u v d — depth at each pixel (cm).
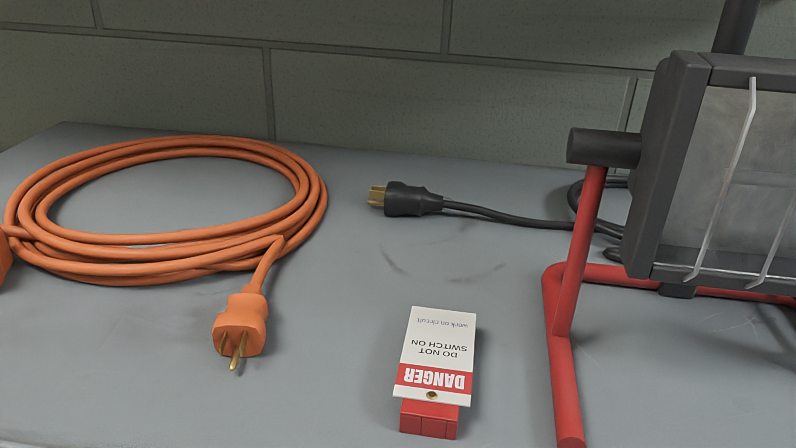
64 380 35.9
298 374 37.2
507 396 36.3
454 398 33.6
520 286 46.6
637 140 31.8
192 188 59.1
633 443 33.5
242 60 66.9
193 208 55.5
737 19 28.8
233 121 70.9
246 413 34.3
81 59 69.8
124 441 32.2
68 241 44.1
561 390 34.9
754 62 27.0
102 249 43.4
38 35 69.1
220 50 66.7
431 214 56.4
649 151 30.5
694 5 57.2
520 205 58.8
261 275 43.4
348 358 38.7
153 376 36.5
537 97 64.0
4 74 72.4
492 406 35.5
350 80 66.2
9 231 46.9
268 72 67.2
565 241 53.0
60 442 31.9
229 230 46.8
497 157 68.1
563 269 46.5
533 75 62.9
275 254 46.5
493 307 44.1
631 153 31.7
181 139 65.5
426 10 61.2
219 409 34.4
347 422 34.0
